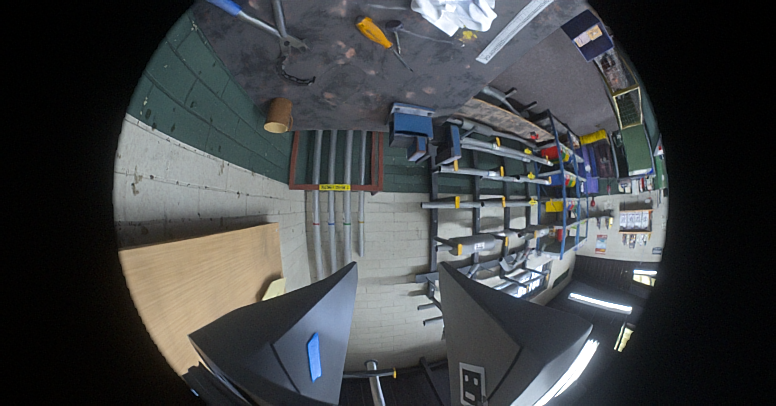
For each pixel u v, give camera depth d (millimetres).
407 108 512
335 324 53
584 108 986
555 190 1885
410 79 387
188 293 104
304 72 324
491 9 122
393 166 1362
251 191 468
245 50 181
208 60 127
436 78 374
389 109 549
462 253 1072
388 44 246
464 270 1368
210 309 146
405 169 1381
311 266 1182
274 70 285
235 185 372
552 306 1709
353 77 374
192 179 192
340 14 174
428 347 1331
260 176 529
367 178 1314
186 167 169
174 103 87
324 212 1233
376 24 197
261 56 222
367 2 153
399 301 1304
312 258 1189
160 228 91
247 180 440
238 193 389
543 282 1912
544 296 1794
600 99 638
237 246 300
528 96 1306
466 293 50
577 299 1215
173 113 94
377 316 1257
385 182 1341
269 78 307
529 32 142
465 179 1496
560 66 666
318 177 1109
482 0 106
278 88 360
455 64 310
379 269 1290
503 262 1281
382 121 639
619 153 976
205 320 118
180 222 152
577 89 788
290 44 209
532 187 1735
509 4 99
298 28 184
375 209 1313
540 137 1473
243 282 295
